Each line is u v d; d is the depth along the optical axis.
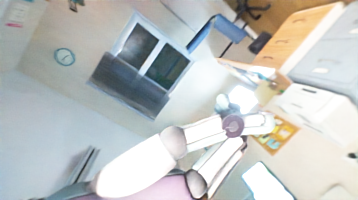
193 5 2.269
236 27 1.816
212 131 0.102
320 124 1.011
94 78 2.440
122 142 2.473
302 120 1.384
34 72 2.353
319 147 1.370
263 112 0.109
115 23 2.289
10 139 1.463
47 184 1.350
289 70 1.377
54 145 1.694
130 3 2.232
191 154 2.872
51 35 2.225
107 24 2.279
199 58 2.640
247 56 2.750
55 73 2.399
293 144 1.555
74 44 2.304
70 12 2.166
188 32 2.475
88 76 2.482
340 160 1.217
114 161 0.099
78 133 2.051
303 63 1.258
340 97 0.992
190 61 2.698
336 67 1.032
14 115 1.690
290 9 1.670
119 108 2.733
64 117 2.130
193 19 2.332
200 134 0.102
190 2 2.251
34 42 2.224
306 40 1.305
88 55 2.380
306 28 1.345
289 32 1.495
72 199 0.089
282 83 1.494
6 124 1.555
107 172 0.094
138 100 2.680
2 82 1.958
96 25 2.263
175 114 2.929
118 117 2.787
